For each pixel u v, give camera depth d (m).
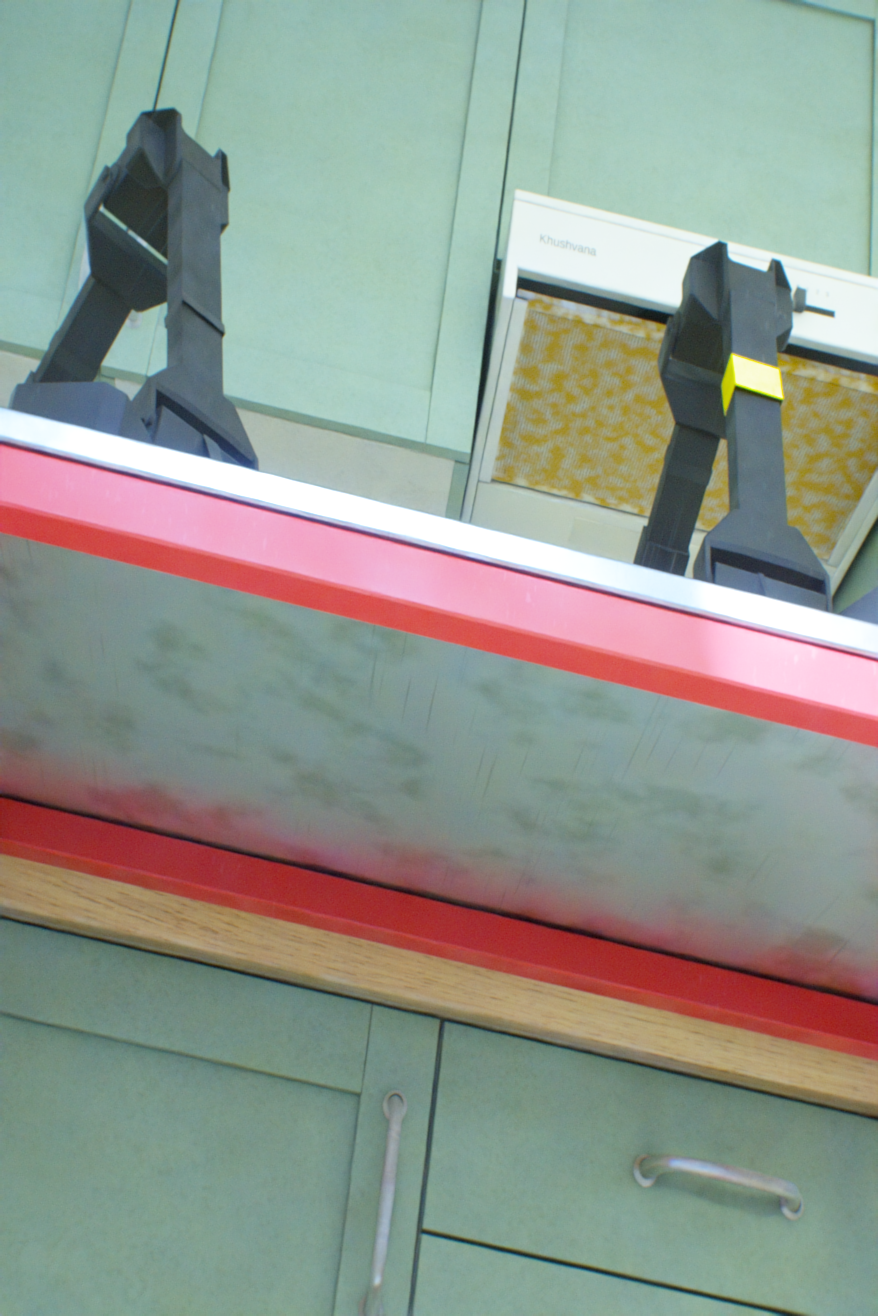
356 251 1.940
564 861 1.196
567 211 1.848
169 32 2.013
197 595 0.981
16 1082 1.302
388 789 1.150
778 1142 1.348
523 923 1.293
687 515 1.482
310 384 1.860
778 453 1.256
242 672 1.049
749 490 1.226
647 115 2.062
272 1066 1.322
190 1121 1.307
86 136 1.953
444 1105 1.327
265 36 2.036
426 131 2.013
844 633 0.907
